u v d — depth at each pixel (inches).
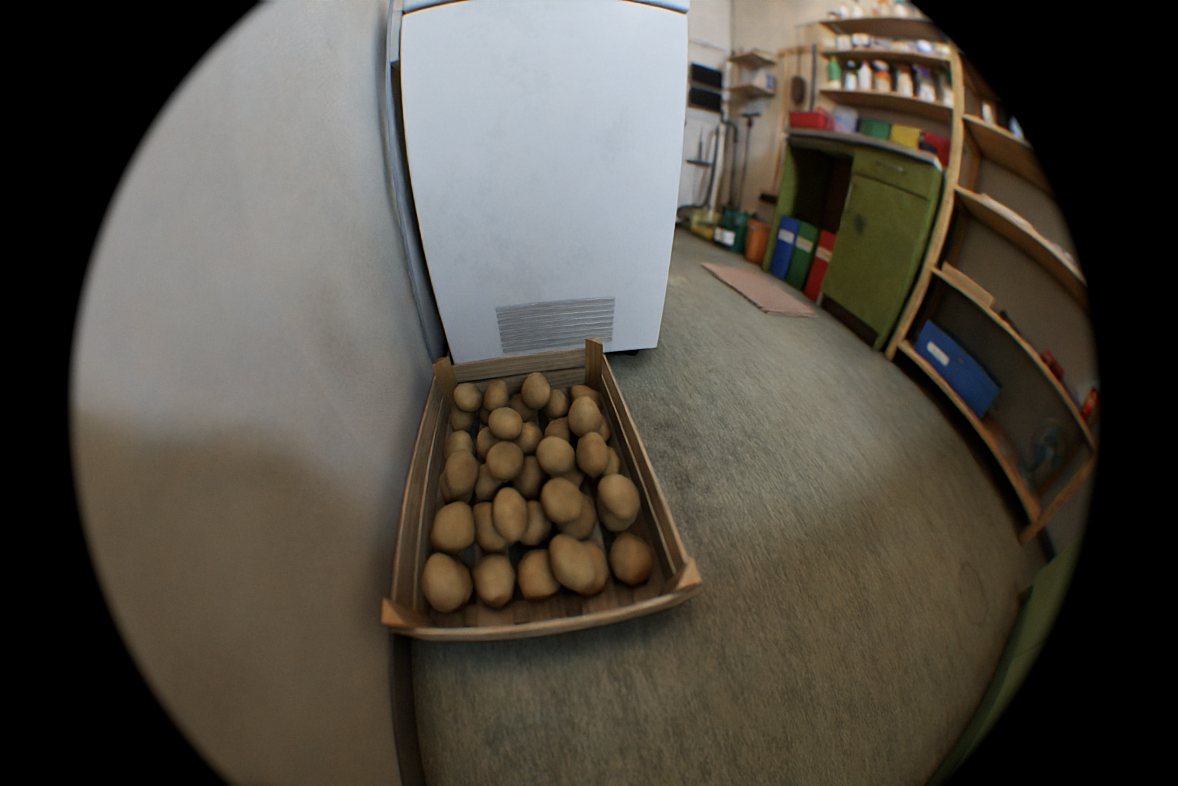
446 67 8.99
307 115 4.65
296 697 3.18
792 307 41.36
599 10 7.44
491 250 18.69
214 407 3.81
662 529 13.65
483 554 14.79
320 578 6.88
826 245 39.12
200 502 2.88
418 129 11.55
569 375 24.15
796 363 29.45
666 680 10.26
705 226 81.79
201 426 3.29
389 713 6.69
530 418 21.35
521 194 16.42
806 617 11.41
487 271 19.70
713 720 8.35
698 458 20.14
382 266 14.55
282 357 6.84
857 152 22.78
